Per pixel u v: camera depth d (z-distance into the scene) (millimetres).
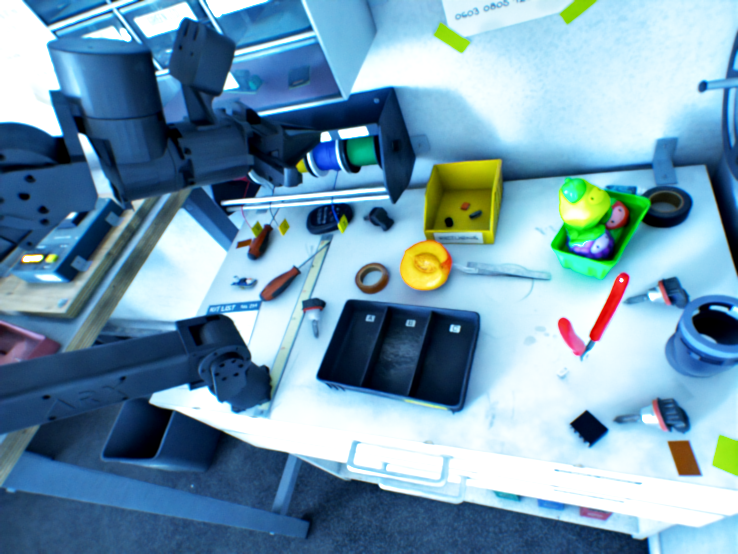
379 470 531
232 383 492
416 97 592
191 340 463
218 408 580
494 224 587
